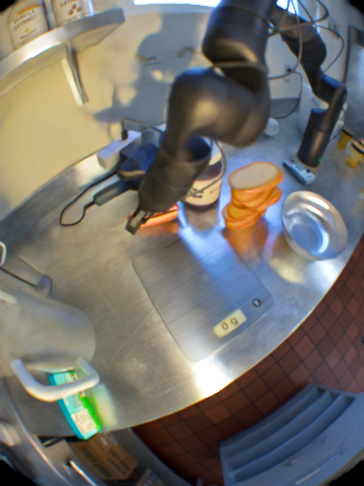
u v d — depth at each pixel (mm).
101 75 318
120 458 372
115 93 385
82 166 485
